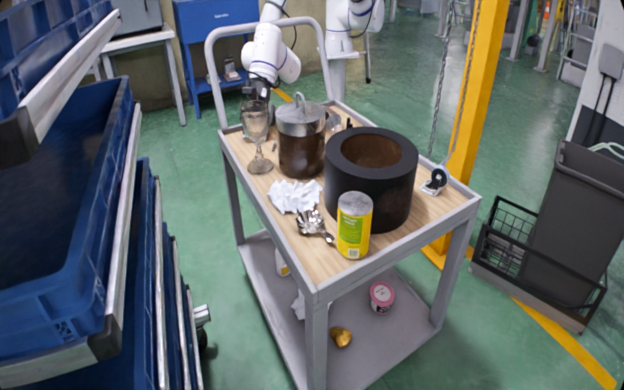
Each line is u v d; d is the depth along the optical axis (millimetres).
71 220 408
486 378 1089
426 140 2508
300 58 3733
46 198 448
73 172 505
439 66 4143
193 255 1589
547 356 1126
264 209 780
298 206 791
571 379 1041
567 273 1157
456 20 6668
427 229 718
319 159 907
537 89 3550
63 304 260
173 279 829
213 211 1858
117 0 2121
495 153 2347
